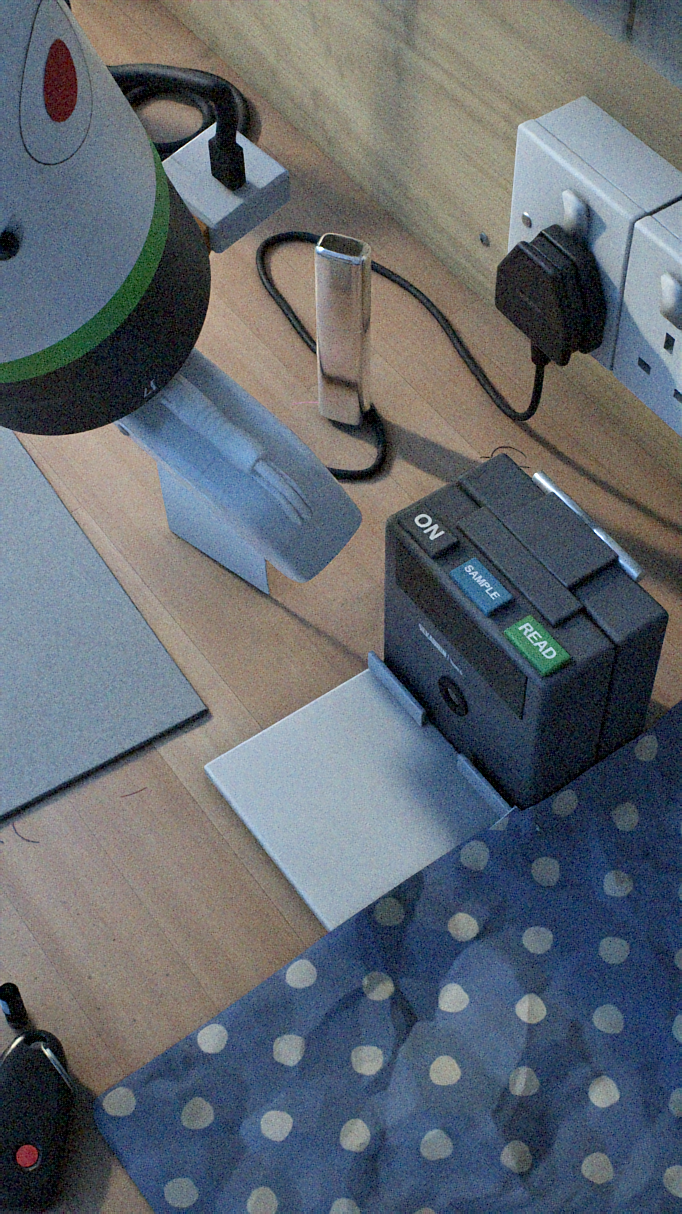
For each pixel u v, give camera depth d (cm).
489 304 91.3
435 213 91.5
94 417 59.2
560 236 75.1
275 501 61.4
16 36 44.6
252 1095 66.9
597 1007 68.7
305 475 61.8
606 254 73.8
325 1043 68.0
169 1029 68.6
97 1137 66.1
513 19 77.8
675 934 70.5
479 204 87.5
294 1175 65.1
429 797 73.5
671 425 75.8
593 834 72.5
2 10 44.1
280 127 100.2
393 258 93.8
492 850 71.5
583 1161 65.2
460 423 86.8
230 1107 66.6
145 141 54.3
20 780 74.9
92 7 107.0
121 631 79.4
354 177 97.0
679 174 72.9
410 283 92.1
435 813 73.0
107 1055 68.0
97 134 49.8
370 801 73.4
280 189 63.5
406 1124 66.1
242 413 61.6
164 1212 64.3
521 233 78.5
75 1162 65.6
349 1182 64.9
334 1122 66.2
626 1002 68.8
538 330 76.7
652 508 83.5
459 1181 64.9
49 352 54.1
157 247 55.0
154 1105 66.6
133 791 74.9
